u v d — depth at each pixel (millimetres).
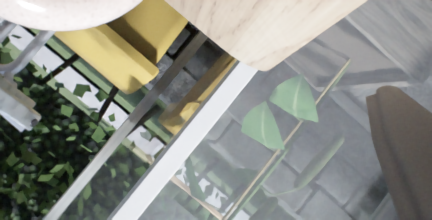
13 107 1356
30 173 3081
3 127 3043
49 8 191
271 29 300
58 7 191
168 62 2895
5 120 3038
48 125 3112
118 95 4592
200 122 1434
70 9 193
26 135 3095
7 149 3077
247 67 1456
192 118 1436
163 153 1428
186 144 1427
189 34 2925
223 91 1444
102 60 2359
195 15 371
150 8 2227
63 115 3125
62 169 3009
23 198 2913
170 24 2243
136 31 2213
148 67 2196
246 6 296
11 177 3028
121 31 2200
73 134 3140
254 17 302
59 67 3307
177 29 2257
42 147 3098
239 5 302
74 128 3004
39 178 2943
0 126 3037
